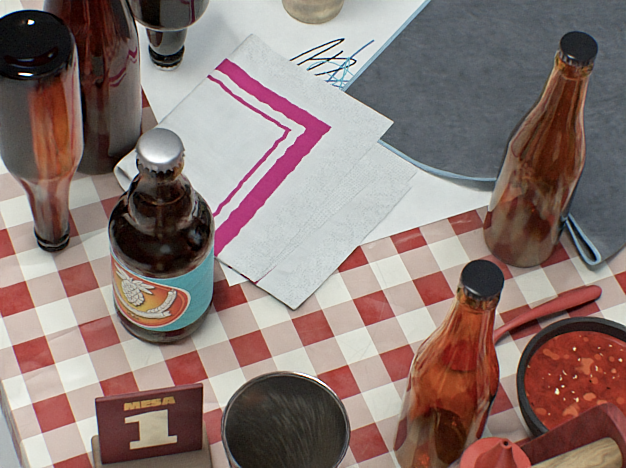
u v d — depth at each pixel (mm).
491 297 914
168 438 1044
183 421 1029
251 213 1203
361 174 1233
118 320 1147
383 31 1323
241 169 1226
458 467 913
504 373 1145
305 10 1305
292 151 1239
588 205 1231
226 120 1252
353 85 1285
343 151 1243
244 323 1153
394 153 1249
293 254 1187
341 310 1165
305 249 1190
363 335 1155
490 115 1277
